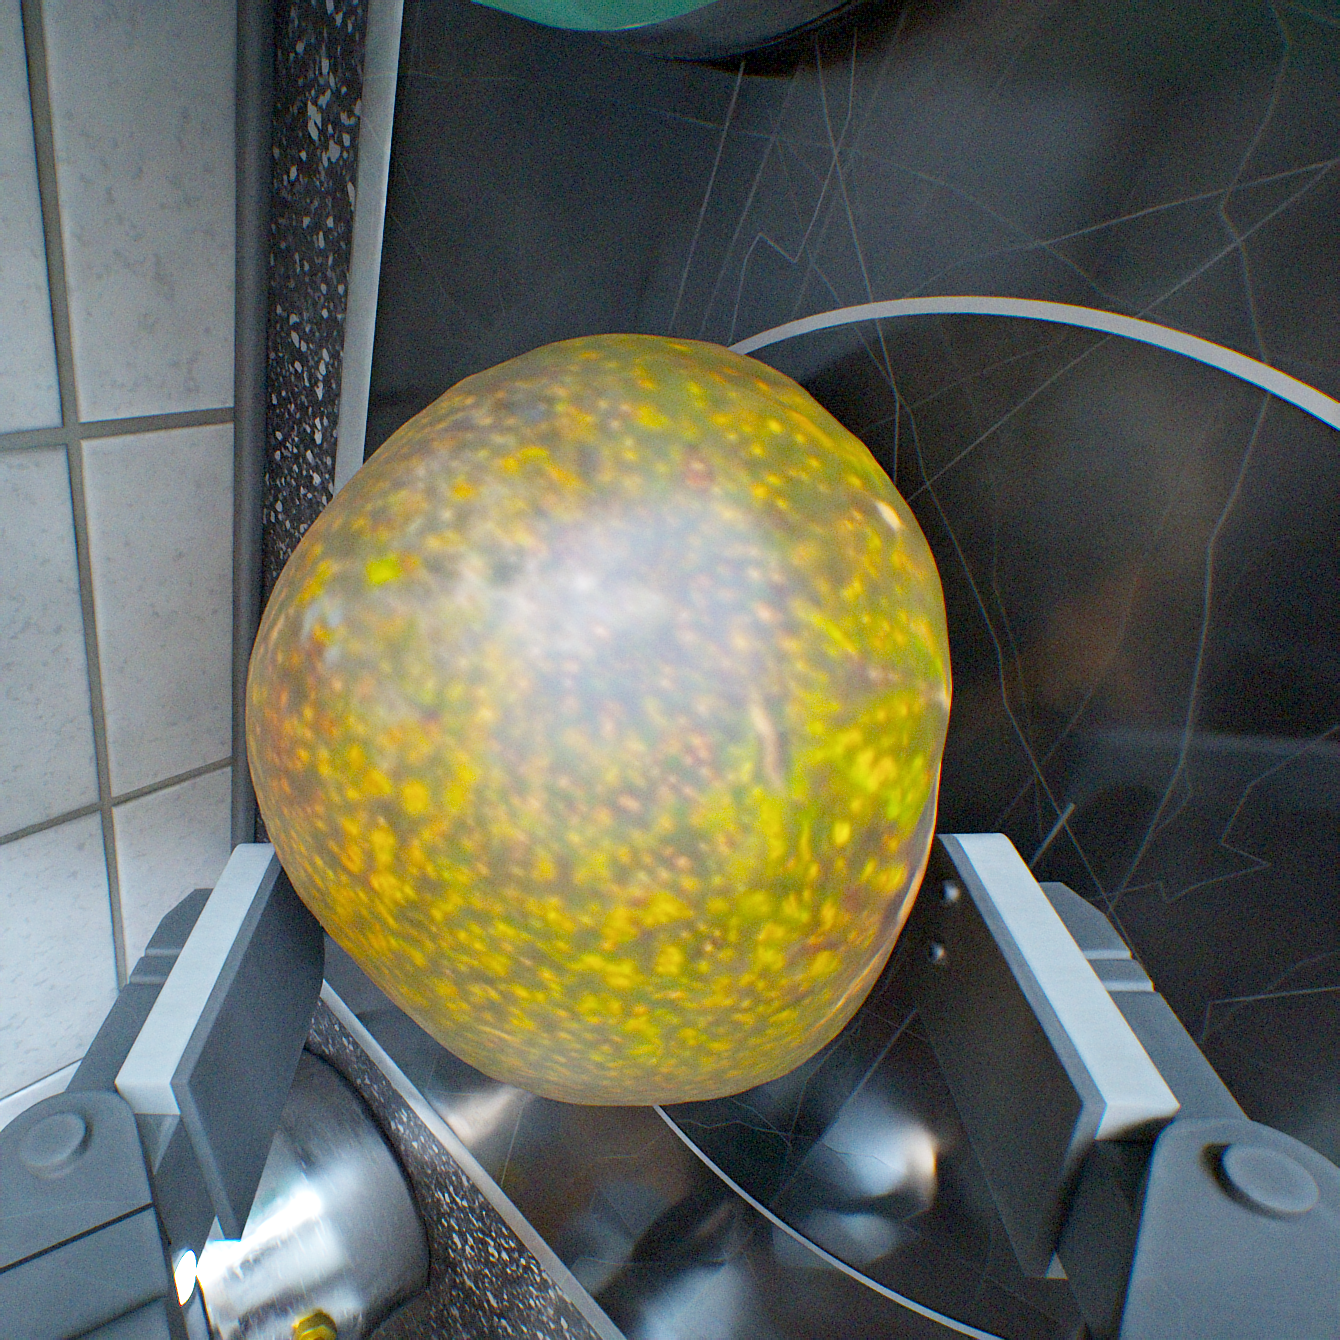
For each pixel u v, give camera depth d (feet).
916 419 0.358
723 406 0.245
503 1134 0.749
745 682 0.229
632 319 0.438
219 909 0.332
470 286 0.508
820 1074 0.488
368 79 0.515
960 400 0.345
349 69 0.546
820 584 0.235
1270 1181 0.205
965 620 0.366
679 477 0.234
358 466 0.627
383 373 0.583
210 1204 0.293
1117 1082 0.239
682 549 0.231
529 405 0.253
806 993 0.270
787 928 0.248
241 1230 0.303
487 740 0.230
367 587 0.244
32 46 0.528
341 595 0.248
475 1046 0.285
